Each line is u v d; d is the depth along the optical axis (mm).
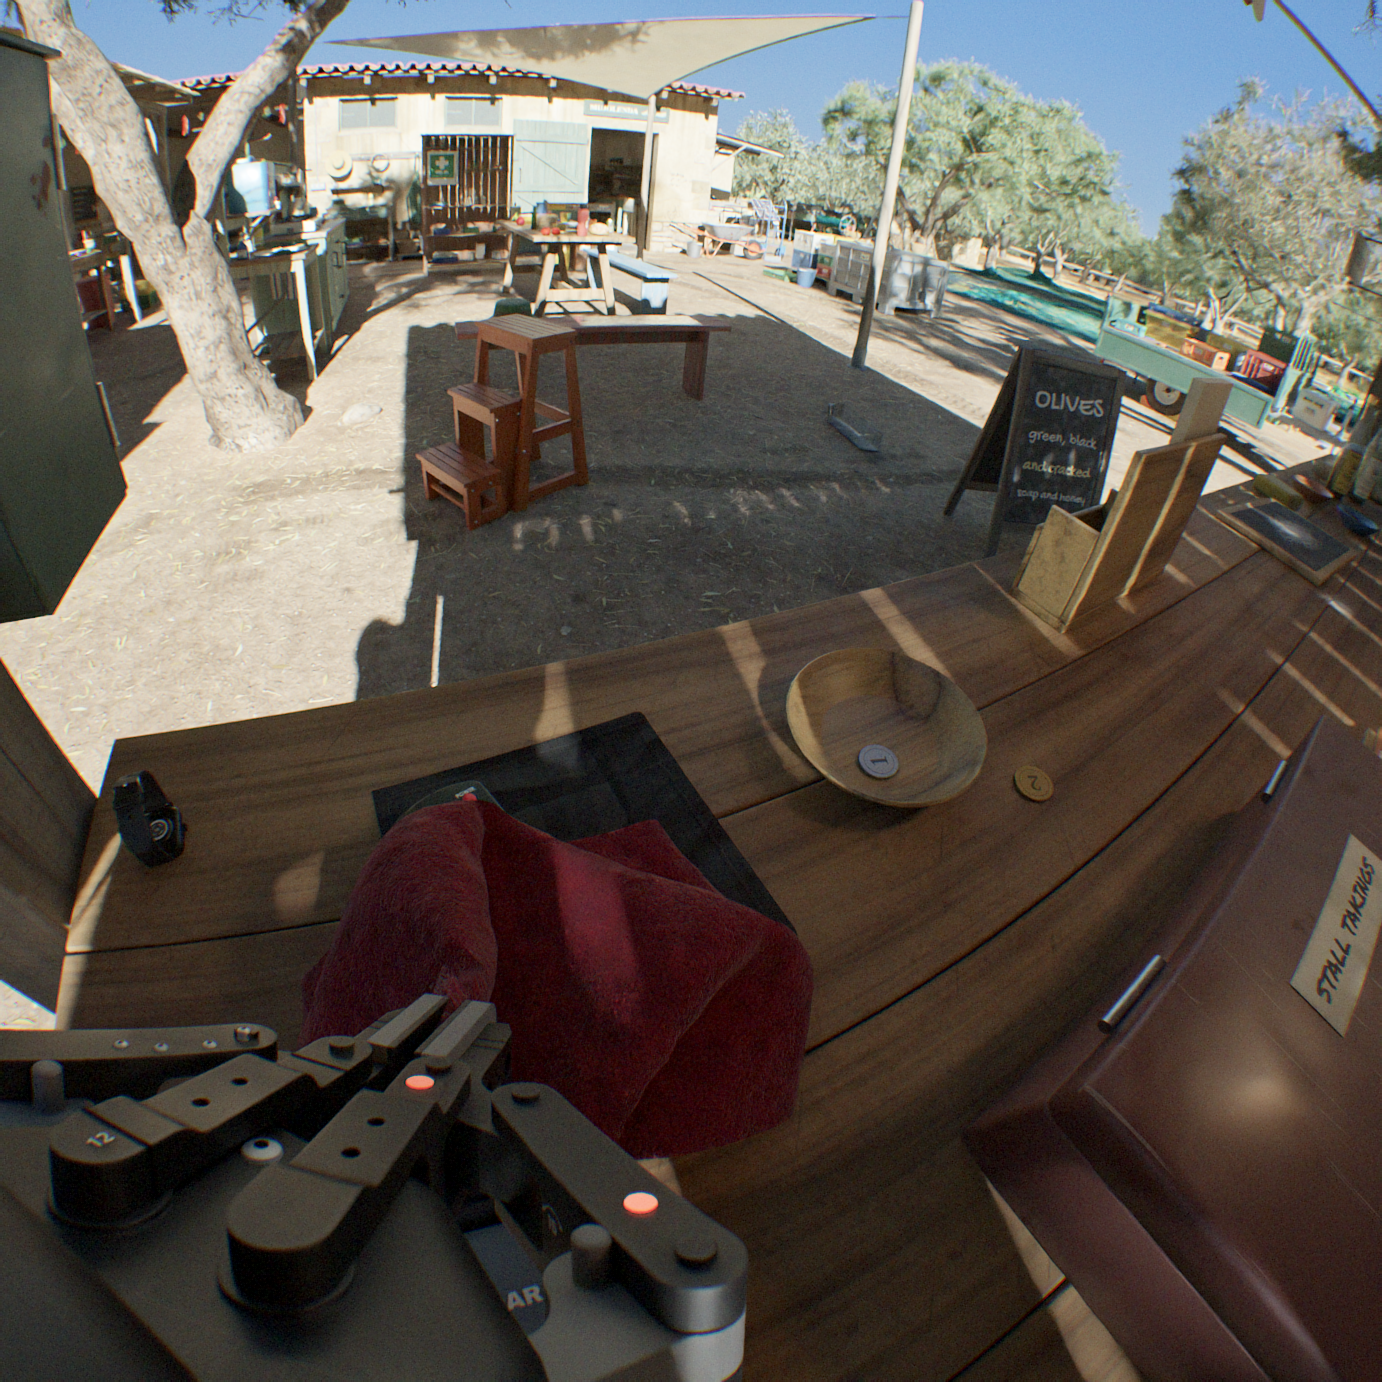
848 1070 186
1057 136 9875
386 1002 148
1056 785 314
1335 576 582
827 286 8263
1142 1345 73
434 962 147
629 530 2270
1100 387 2039
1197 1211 75
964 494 2837
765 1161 156
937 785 301
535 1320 78
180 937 188
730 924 187
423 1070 82
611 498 2462
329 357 3877
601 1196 53
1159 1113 101
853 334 5745
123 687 1298
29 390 186
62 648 1351
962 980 218
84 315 4386
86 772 1053
